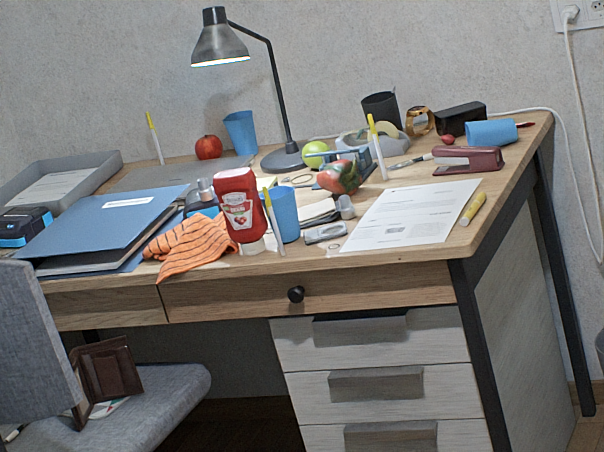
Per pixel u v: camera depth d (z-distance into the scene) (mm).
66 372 2778
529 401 3185
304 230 2984
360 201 3053
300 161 3341
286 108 3526
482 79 3315
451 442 3002
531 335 3238
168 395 3091
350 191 3077
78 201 3364
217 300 3012
